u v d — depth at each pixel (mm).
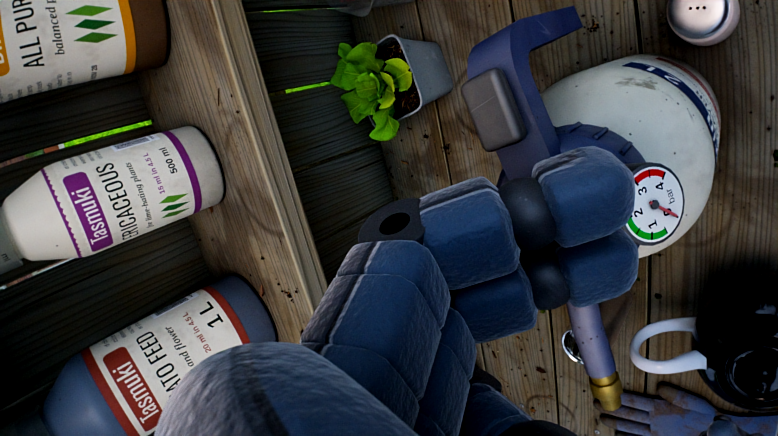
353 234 590
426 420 65
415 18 490
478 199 72
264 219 286
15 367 299
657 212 163
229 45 237
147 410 273
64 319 332
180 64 286
